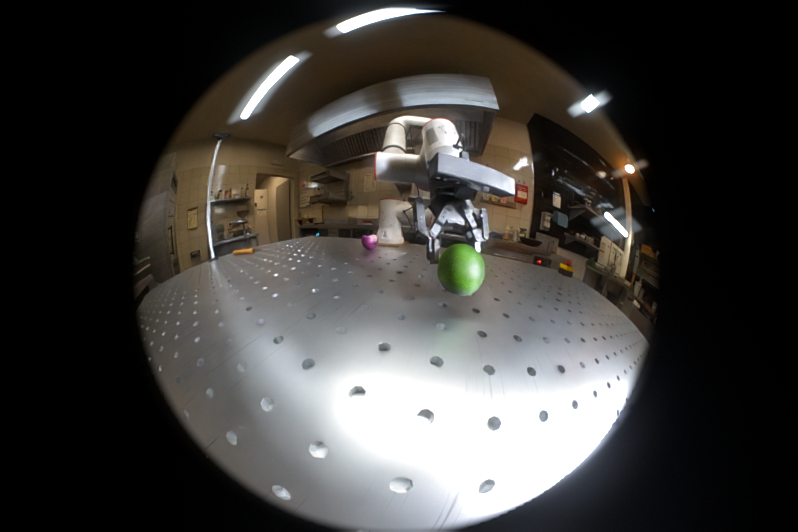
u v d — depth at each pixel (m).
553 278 0.360
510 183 0.133
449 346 0.126
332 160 1.852
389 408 0.070
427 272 0.335
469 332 0.144
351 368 0.098
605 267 0.655
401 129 0.359
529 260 0.938
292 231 2.739
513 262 0.548
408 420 0.062
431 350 0.122
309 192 2.396
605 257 0.659
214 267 0.261
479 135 1.028
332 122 0.894
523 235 1.131
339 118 0.859
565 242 1.098
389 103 0.688
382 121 1.195
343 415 0.061
